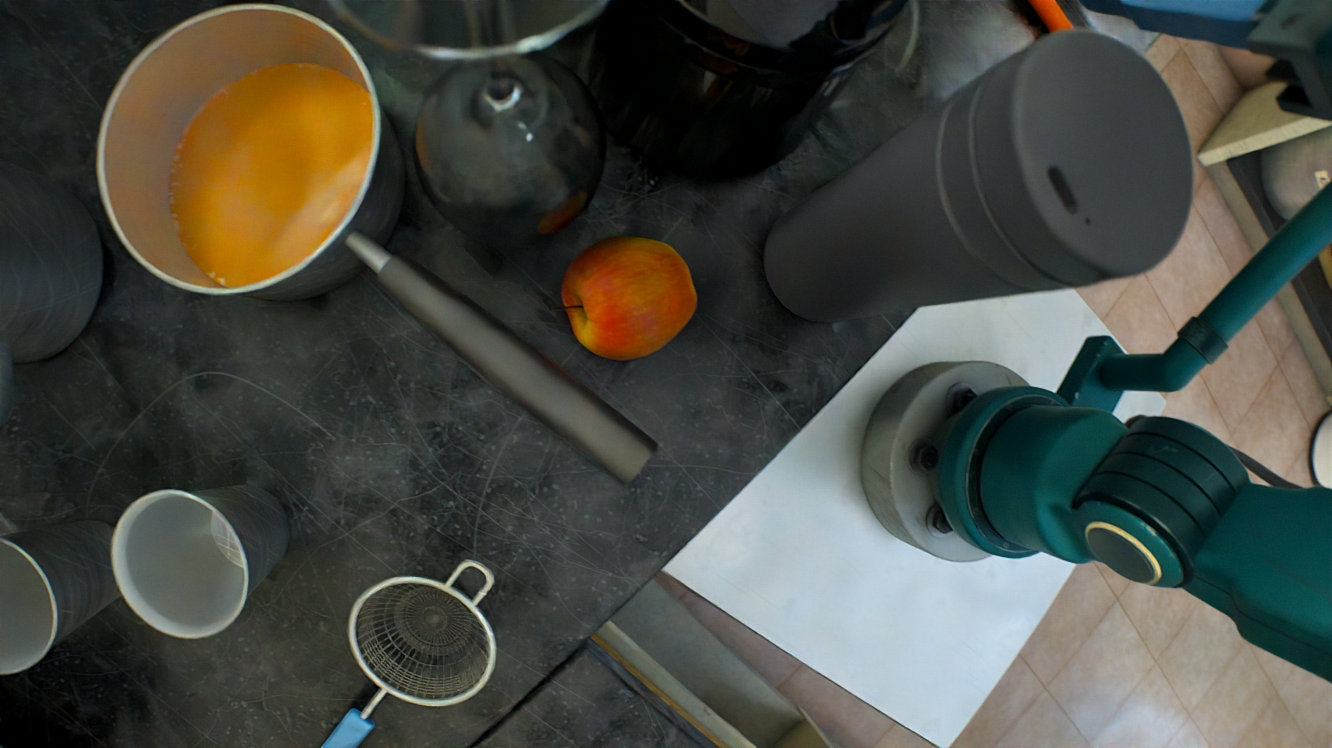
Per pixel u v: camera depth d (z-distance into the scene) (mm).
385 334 327
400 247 325
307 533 326
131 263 300
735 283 355
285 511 323
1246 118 1319
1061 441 320
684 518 358
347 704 334
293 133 291
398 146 307
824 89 257
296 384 321
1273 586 203
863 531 469
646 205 344
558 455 345
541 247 337
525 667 349
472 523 340
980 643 495
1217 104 1405
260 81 285
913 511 425
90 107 290
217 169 285
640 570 356
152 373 306
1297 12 140
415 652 339
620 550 354
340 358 324
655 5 219
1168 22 191
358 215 258
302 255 296
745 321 357
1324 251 1346
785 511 458
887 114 364
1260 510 226
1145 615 1453
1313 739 1640
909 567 478
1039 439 329
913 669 485
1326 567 193
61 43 284
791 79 236
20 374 292
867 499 465
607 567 353
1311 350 1488
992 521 363
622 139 328
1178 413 1427
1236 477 240
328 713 333
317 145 293
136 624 311
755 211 354
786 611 463
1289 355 1501
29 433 295
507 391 250
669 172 345
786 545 460
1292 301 1443
